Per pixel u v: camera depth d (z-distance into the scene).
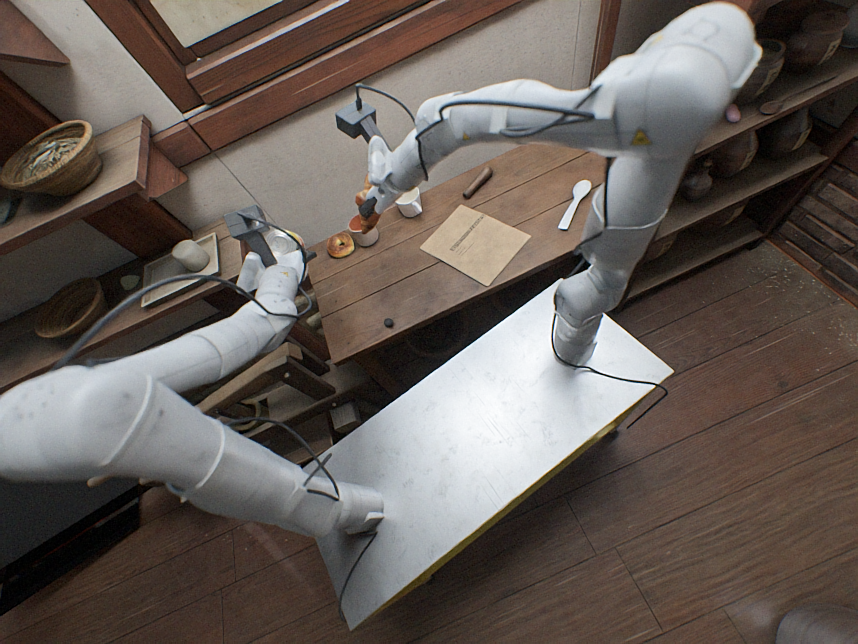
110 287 1.111
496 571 1.367
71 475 0.291
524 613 1.291
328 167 1.149
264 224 0.691
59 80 0.781
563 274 1.648
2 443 0.277
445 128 0.506
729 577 1.211
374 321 1.063
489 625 1.298
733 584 1.201
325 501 0.605
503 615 1.302
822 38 0.935
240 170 1.059
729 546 1.247
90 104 0.829
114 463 0.295
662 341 1.618
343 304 1.122
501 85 0.448
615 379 0.900
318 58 0.908
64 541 1.699
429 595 1.381
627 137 0.344
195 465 0.368
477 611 1.325
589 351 0.876
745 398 1.441
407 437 0.955
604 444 1.480
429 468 0.905
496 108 0.443
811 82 0.994
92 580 1.725
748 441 1.373
